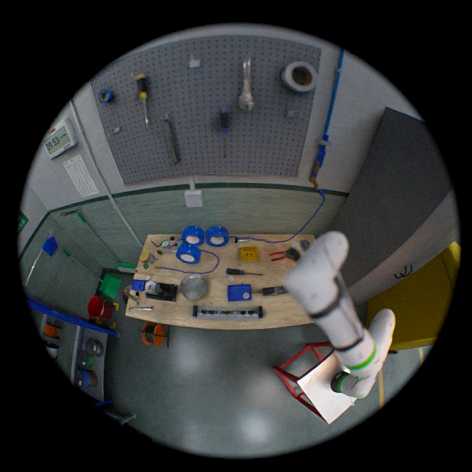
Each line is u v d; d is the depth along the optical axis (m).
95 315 1.200
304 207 0.888
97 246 1.207
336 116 0.435
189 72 0.305
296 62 0.245
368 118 0.395
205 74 0.320
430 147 0.192
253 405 0.910
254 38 0.205
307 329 1.395
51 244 0.750
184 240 0.936
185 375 1.087
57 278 0.827
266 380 1.083
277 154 0.606
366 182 0.591
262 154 0.610
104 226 0.973
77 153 0.463
